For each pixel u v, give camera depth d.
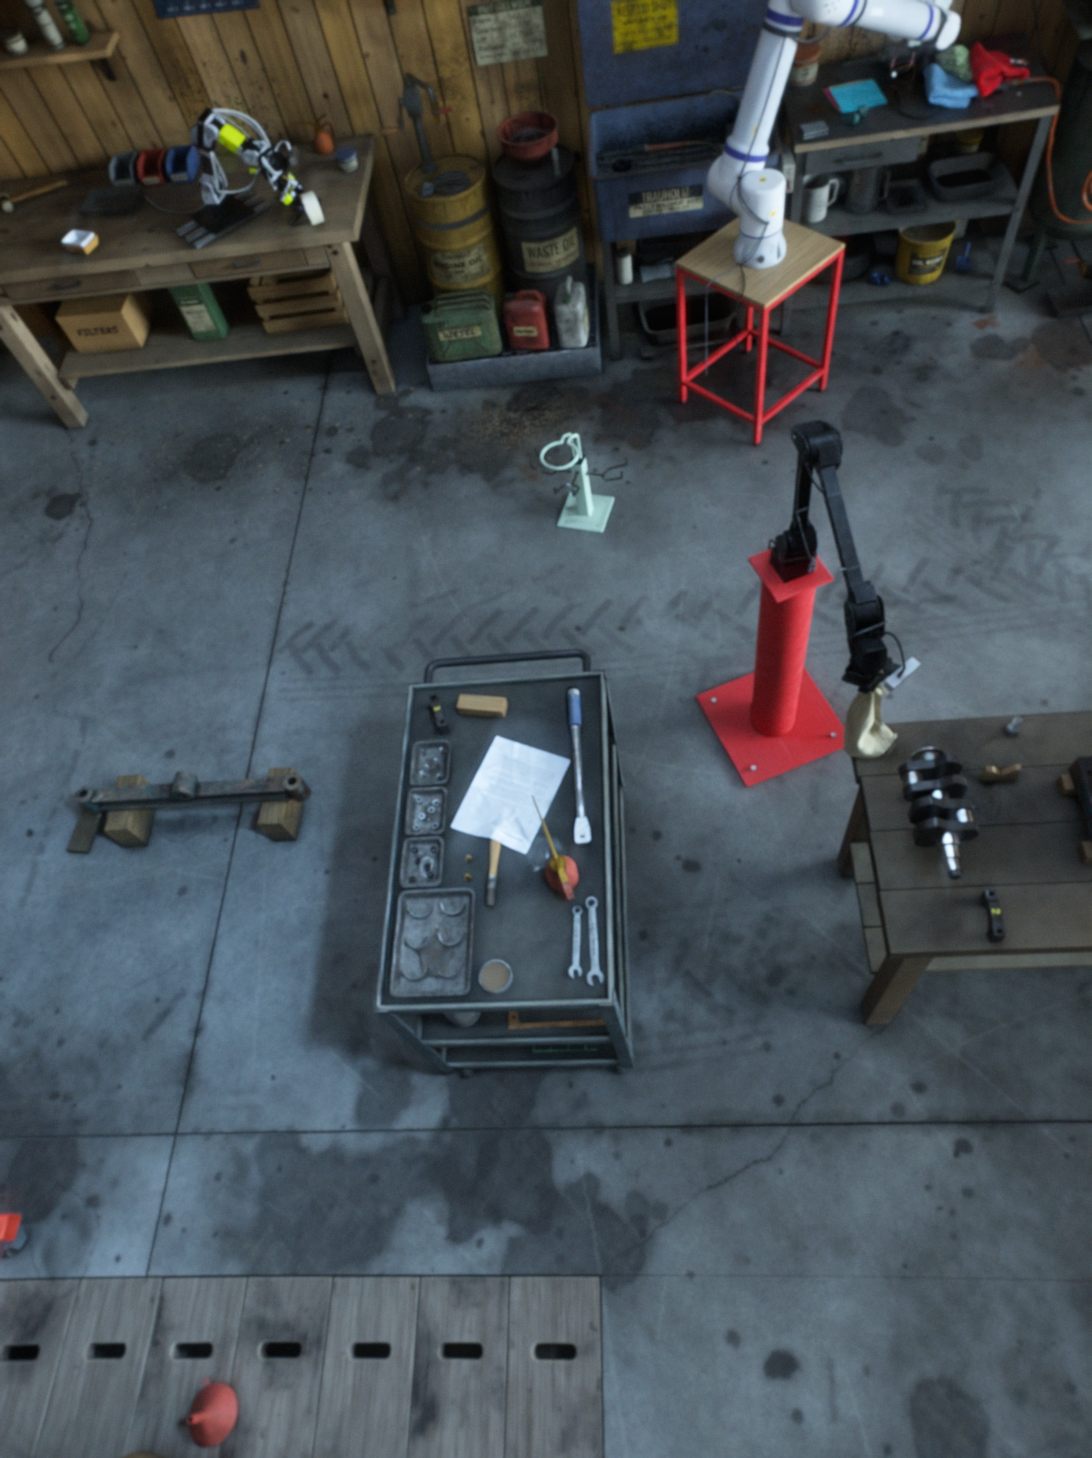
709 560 3.792
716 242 3.736
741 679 3.464
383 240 4.569
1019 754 2.317
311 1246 2.681
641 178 3.763
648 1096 2.770
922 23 3.244
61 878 3.421
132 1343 2.620
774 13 3.157
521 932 2.228
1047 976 2.797
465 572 3.930
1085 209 4.013
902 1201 2.547
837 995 2.848
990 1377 2.335
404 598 3.901
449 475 4.246
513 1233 2.630
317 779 3.497
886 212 4.011
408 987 2.191
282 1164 2.807
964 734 2.364
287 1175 2.789
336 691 3.697
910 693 3.355
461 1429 2.418
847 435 4.051
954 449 3.928
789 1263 2.508
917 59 3.857
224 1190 2.791
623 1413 2.390
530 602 3.801
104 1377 2.588
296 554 4.116
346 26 3.884
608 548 3.895
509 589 3.851
